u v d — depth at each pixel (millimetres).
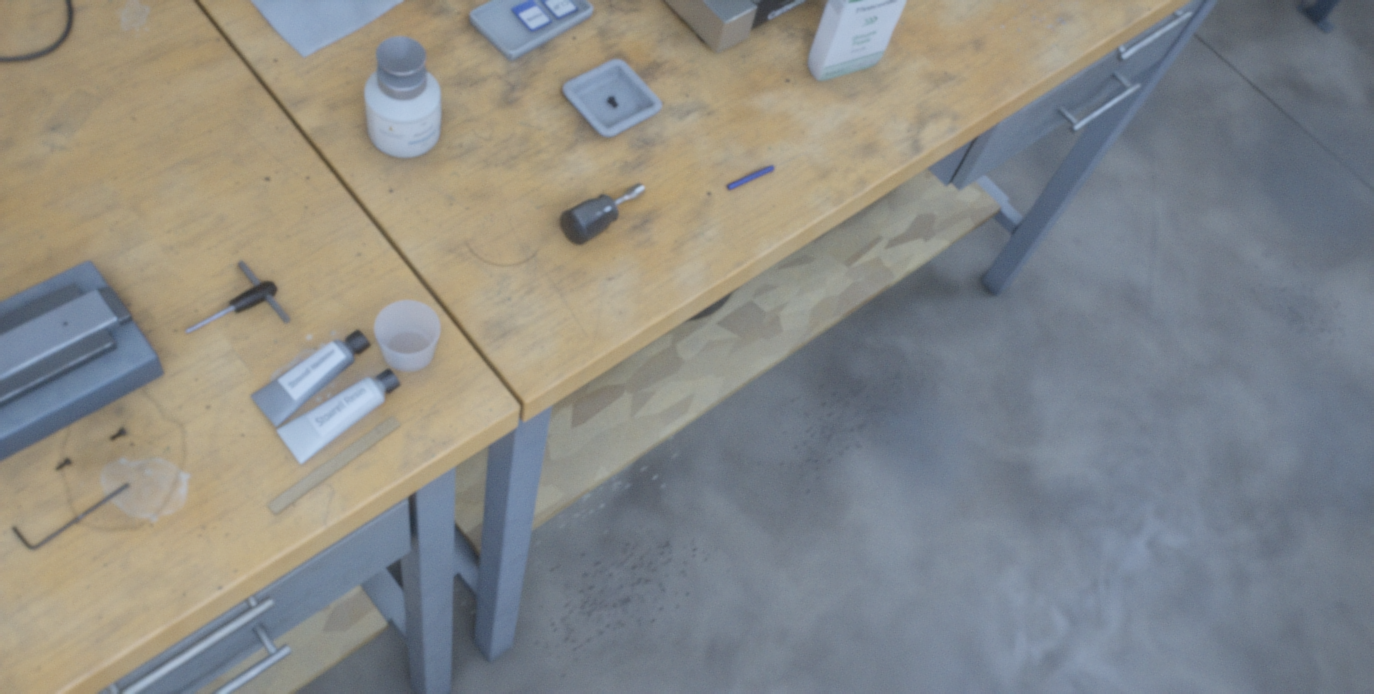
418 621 1389
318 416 903
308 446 898
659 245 1046
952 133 1168
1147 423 2146
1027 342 2185
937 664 1864
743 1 1131
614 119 1101
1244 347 2266
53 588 825
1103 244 2327
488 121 1079
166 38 1062
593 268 1023
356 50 1091
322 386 920
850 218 2021
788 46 1185
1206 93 2578
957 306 2197
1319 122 2596
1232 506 2093
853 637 1862
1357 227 2466
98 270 944
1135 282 2296
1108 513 2044
